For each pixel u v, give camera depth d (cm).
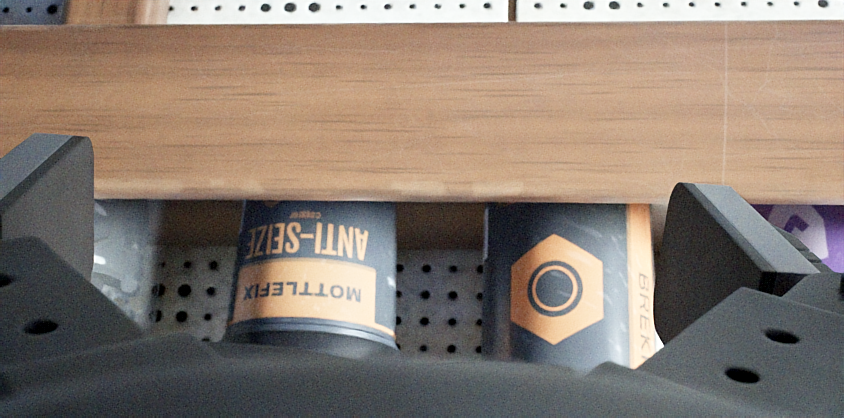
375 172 33.6
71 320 7.5
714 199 14.0
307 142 34.1
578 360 37.6
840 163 32.4
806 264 11.9
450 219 47.5
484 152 33.5
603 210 39.6
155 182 34.2
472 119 33.9
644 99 33.6
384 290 41.0
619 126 33.4
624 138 33.2
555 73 34.2
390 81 34.6
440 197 33.6
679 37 34.2
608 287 38.6
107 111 35.1
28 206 12.1
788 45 33.8
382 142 33.9
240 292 40.6
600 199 33.2
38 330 7.5
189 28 35.9
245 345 9.0
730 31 34.1
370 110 34.3
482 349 40.7
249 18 57.0
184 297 52.1
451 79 34.4
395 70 34.7
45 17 58.1
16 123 35.3
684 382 7.4
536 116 33.7
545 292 38.7
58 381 6.2
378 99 34.4
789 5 54.5
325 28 35.5
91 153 14.8
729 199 14.1
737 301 9.0
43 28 36.5
